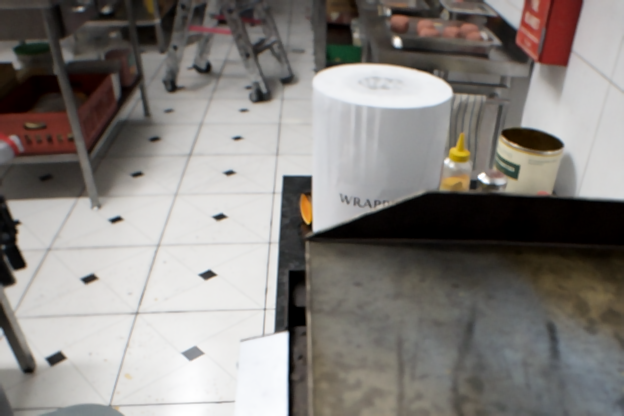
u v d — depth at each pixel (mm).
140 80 2964
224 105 3393
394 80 842
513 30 1645
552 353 599
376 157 808
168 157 2831
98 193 2526
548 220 726
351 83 813
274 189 2668
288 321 682
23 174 2611
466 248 723
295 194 1348
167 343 1876
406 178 842
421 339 592
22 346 1648
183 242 2295
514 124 1766
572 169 1393
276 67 3668
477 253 718
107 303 1989
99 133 2416
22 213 2363
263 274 2187
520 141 1429
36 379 1708
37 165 2685
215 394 1743
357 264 674
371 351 572
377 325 601
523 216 718
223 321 1978
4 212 760
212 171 2752
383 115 764
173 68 3417
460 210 700
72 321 1907
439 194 681
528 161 1317
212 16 3494
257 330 1962
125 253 2209
